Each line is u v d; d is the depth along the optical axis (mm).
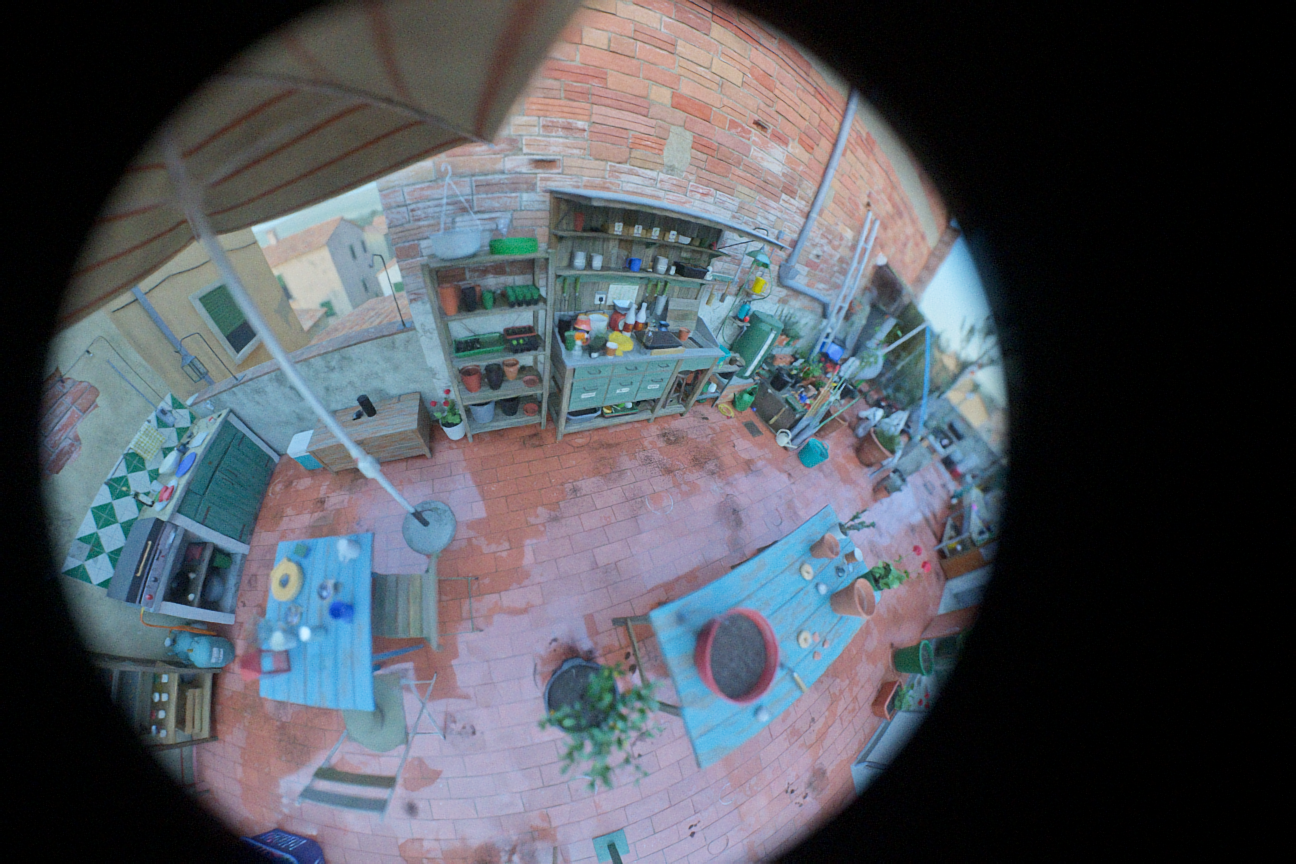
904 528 1292
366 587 910
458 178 1005
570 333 1695
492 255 1200
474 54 113
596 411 2273
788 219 1235
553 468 2139
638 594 1476
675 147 916
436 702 1075
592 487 2014
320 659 692
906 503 1469
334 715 925
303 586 876
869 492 1687
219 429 1455
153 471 980
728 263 1639
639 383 1936
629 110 754
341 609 831
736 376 2454
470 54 114
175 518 933
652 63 508
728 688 532
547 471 2122
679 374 2103
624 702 697
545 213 1259
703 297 1917
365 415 1973
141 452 866
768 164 895
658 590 1478
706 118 730
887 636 763
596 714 700
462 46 102
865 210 932
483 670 1216
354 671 685
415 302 1558
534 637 1346
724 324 2125
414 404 2030
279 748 675
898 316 2105
